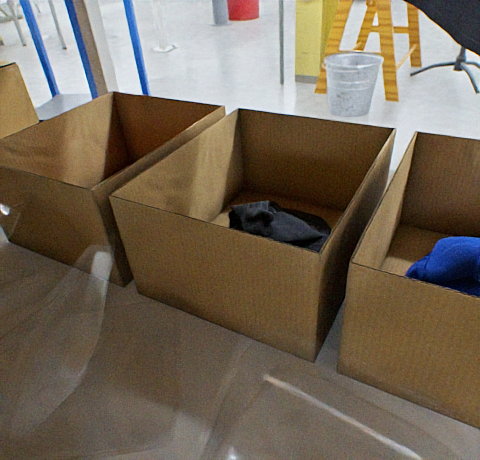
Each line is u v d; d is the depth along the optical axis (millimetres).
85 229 666
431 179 728
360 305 462
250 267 517
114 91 987
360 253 470
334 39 2175
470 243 582
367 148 755
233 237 502
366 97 2004
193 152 738
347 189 823
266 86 2549
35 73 3164
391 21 2002
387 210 589
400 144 1775
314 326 521
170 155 682
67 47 3894
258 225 706
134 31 1673
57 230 713
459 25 1863
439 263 595
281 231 716
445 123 1926
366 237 481
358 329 485
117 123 1026
